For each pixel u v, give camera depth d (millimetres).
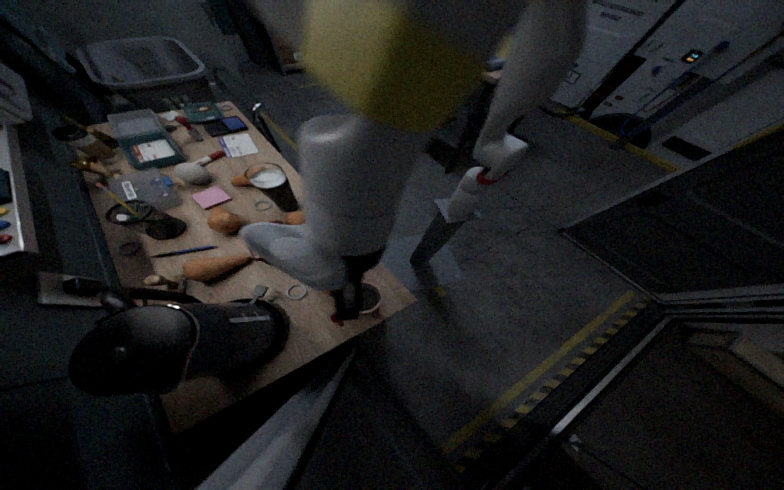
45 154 552
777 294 1013
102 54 888
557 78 297
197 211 575
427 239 1013
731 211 970
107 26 975
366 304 477
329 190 122
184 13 1044
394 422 639
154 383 269
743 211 944
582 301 1425
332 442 296
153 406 366
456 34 62
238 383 395
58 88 844
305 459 241
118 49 903
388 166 109
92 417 295
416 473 492
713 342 1233
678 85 1986
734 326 1206
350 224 144
